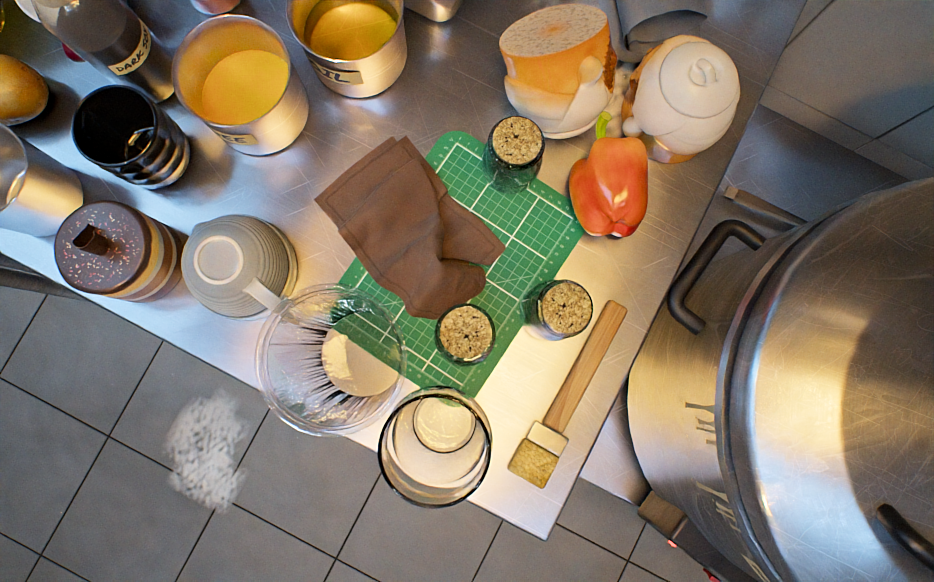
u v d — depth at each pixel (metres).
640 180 0.552
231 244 0.542
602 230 0.572
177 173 0.602
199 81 0.589
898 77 0.772
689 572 1.414
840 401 0.483
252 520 1.409
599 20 0.536
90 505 1.405
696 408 0.604
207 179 0.622
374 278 0.591
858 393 0.483
